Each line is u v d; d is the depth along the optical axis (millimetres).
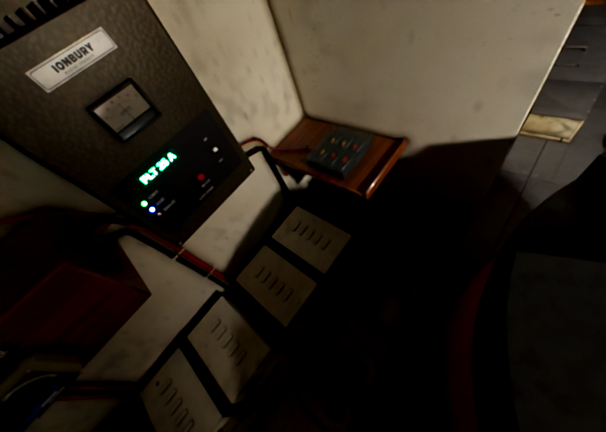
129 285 490
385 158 758
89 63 332
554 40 408
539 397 251
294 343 1078
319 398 941
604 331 263
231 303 961
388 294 1068
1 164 457
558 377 255
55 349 431
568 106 1533
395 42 571
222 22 641
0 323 361
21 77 295
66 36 308
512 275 317
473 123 597
